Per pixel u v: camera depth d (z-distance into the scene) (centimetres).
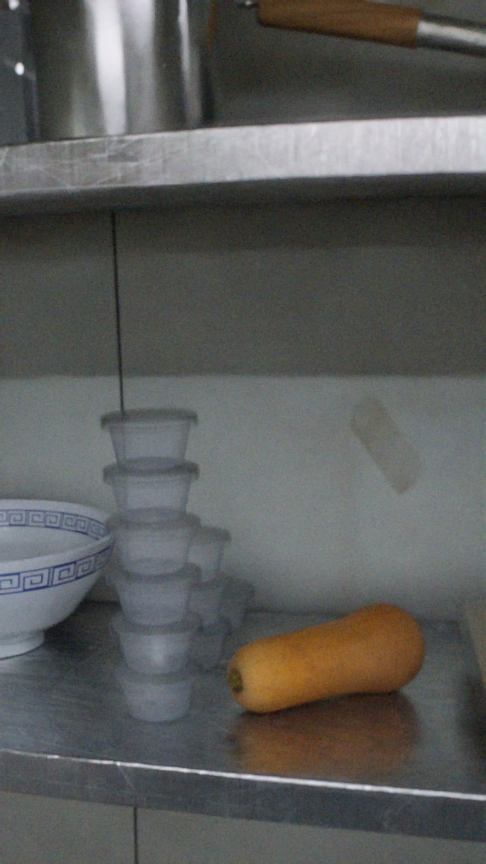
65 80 60.2
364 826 61.5
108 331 90.6
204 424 89.7
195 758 66.0
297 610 90.9
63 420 94.1
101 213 88.2
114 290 89.5
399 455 84.5
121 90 59.2
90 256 89.5
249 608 92.4
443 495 84.0
